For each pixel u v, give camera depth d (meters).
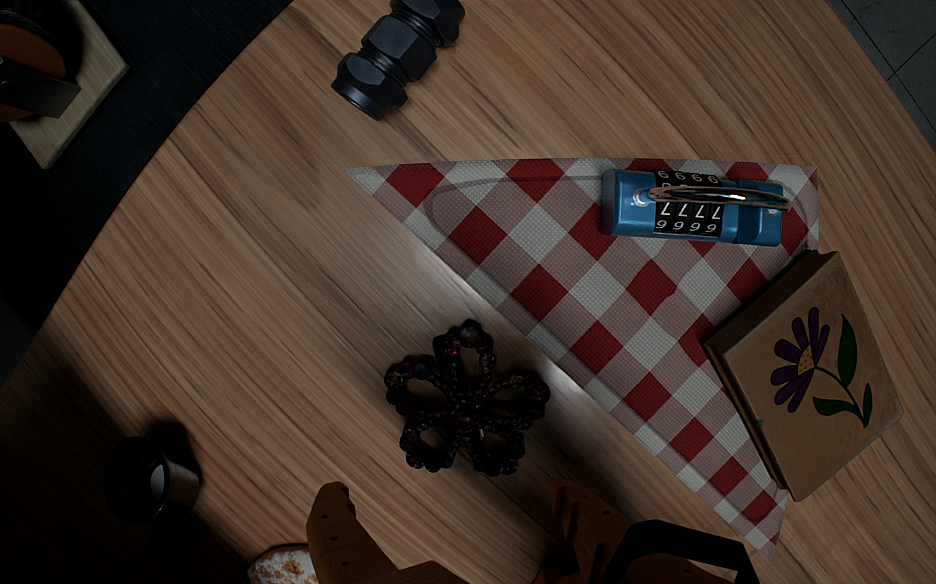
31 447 0.211
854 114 0.180
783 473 0.175
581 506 0.114
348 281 0.195
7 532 0.219
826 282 0.165
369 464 0.205
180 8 0.312
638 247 0.190
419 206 0.190
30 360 0.204
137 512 0.175
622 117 0.184
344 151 0.188
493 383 0.199
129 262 0.196
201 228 0.193
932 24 0.983
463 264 0.192
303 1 0.180
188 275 0.196
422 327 0.196
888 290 0.190
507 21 0.180
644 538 0.078
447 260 0.192
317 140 0.188
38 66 0.268
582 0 0.178
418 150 0.188
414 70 0.166
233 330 0.198
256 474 0.207
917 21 0.983
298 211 0.192
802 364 0.169
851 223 0.186
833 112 0.180
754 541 0.207
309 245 0.193
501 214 0.189
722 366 0.184
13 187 0.333
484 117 0.186
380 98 0.164
